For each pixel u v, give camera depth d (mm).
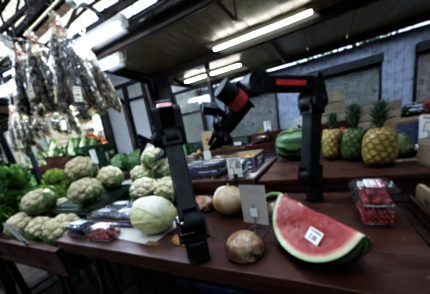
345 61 5748
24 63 1440
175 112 630
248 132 7422
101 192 1176
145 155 1426
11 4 2553
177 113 632
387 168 871
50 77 1282
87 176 1201
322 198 818
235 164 1071
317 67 6054
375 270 436
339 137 1134
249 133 7412
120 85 4057
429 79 5144
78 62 1178
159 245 700
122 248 723
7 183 1565
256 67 4447
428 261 438
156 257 631
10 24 1412
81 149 3694
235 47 2965
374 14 2894
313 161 776
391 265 442
